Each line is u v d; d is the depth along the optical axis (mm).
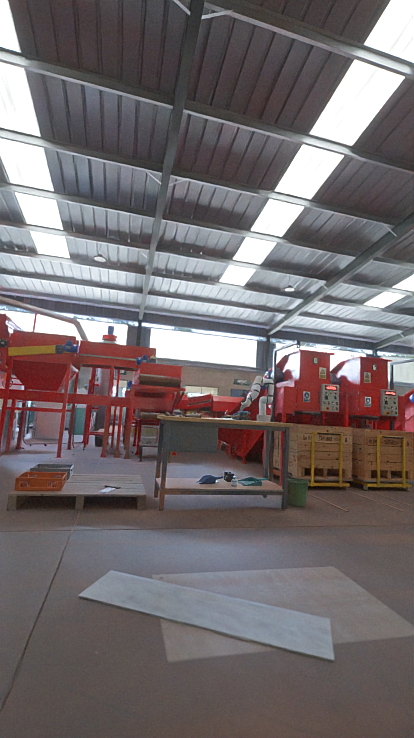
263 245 9662
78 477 3839
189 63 4811
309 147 6554
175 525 2864
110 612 1592
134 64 5253
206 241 9615
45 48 5085
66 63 5273
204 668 1280
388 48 4932
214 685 1203
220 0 4439
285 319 14028
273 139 6415
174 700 1130
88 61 5235
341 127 6166
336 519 3344
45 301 13574
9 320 6063
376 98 5621
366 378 5411
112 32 4861
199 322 15030
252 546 2511
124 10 4613
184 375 14487
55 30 4886
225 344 15244
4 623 1465
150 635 1448
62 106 5938
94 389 8781
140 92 5598
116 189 7784
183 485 3462
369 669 1330
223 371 14926
